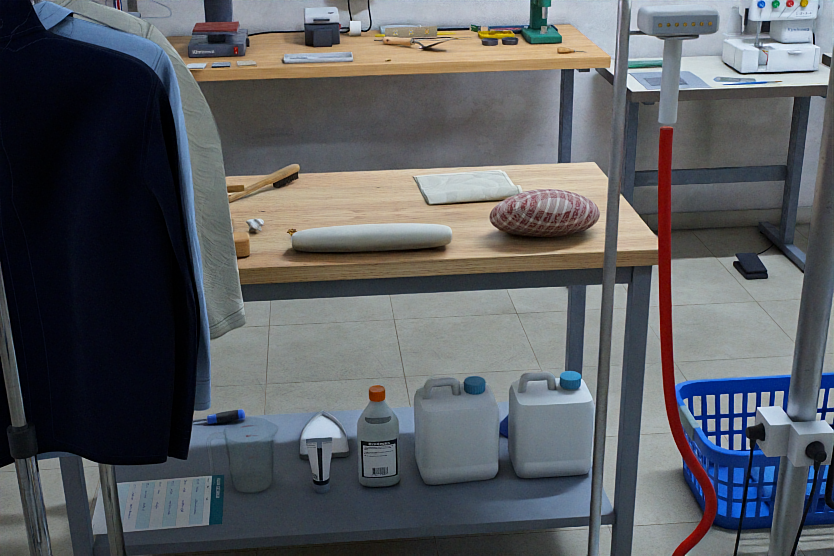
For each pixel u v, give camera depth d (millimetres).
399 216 2561
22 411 1639
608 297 2040
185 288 1712
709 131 4846
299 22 4520
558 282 2393
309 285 2346
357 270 2312
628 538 2649
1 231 1683
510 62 3996
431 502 2687
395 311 4234
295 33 4503
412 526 2599
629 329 2444
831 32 4729
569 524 2631
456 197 2636
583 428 2724
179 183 1633
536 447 2732
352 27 4404
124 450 1771
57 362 1773
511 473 2798
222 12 4254
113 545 2338
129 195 1632
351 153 4742
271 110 4644
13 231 1684
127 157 1608
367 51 4159
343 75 3961
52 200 1667
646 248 2358
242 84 4593
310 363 3851
